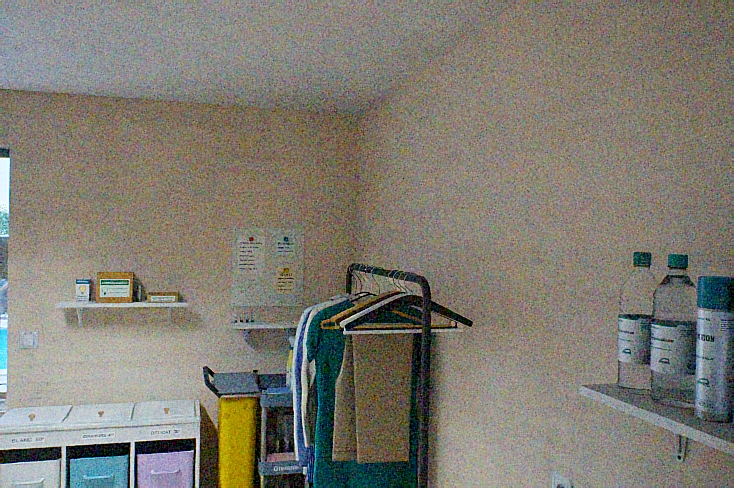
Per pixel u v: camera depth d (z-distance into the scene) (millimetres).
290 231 3623
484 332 2116
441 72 2510
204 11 2062
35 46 2486
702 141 1234
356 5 1983
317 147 3669
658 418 1094
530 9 1864
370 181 3452
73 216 3334
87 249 3354
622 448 1445
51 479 2989
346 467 2454
